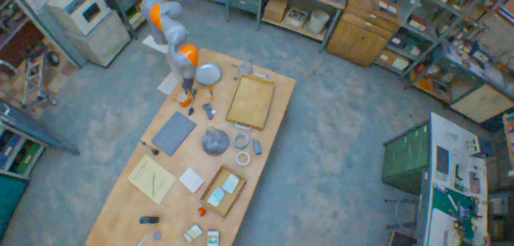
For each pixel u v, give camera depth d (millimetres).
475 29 1977
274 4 2800
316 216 1997
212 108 1523
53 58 2472
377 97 2679
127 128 2258
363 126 2471
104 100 2391
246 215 1967
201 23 3050
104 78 2531
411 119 2572
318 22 2656
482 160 1450
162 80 2564
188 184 1296
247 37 2968
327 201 2067
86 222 1778
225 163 1381
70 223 1747
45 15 1784
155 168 1324
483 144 1365
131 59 2687
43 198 1807
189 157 1380
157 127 1454
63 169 1978
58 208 1791
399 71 2762
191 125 1458
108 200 1208
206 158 1386
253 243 1858
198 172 1342
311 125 2429
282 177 2151
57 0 1724
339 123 2465
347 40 2576
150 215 1200
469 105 2390
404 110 2626
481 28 1849
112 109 2346
